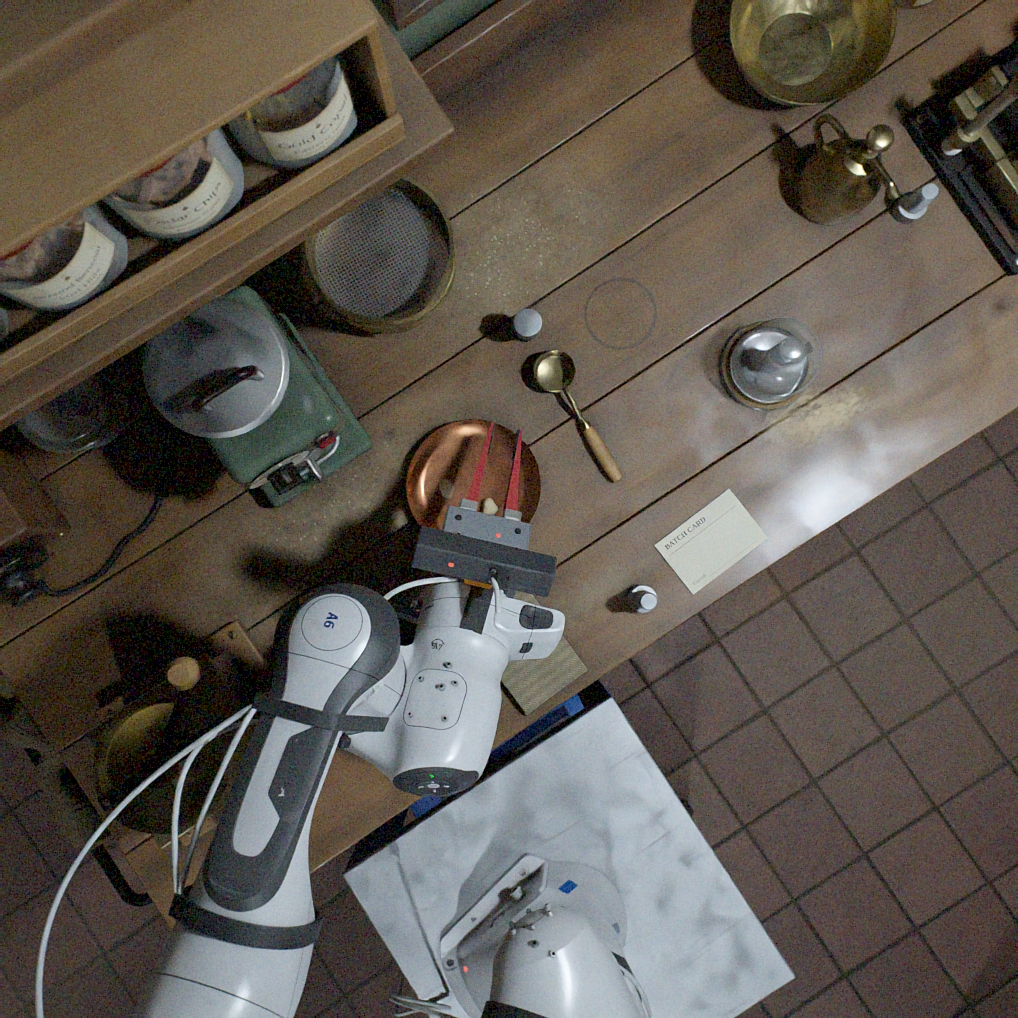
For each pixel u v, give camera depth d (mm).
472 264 1260
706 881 1358
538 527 1251
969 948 2108
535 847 1359
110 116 620
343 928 2107
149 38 621
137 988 2102
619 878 1358
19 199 618
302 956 860
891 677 2123
